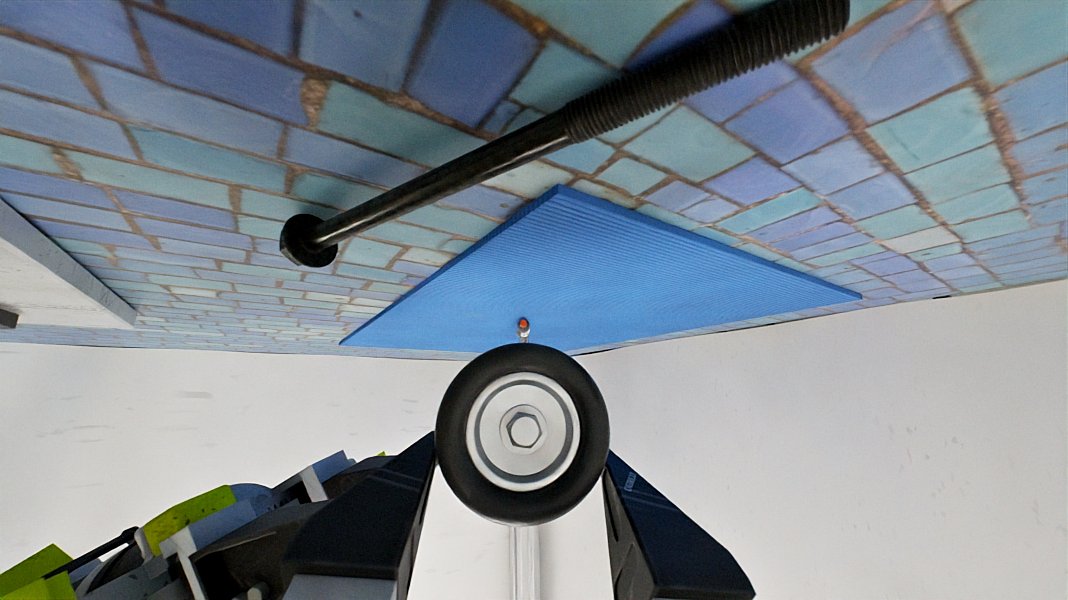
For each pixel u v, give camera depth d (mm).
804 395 406
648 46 87
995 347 308
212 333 413
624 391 597
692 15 80
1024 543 284
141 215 157
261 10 77
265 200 148
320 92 97
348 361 633
